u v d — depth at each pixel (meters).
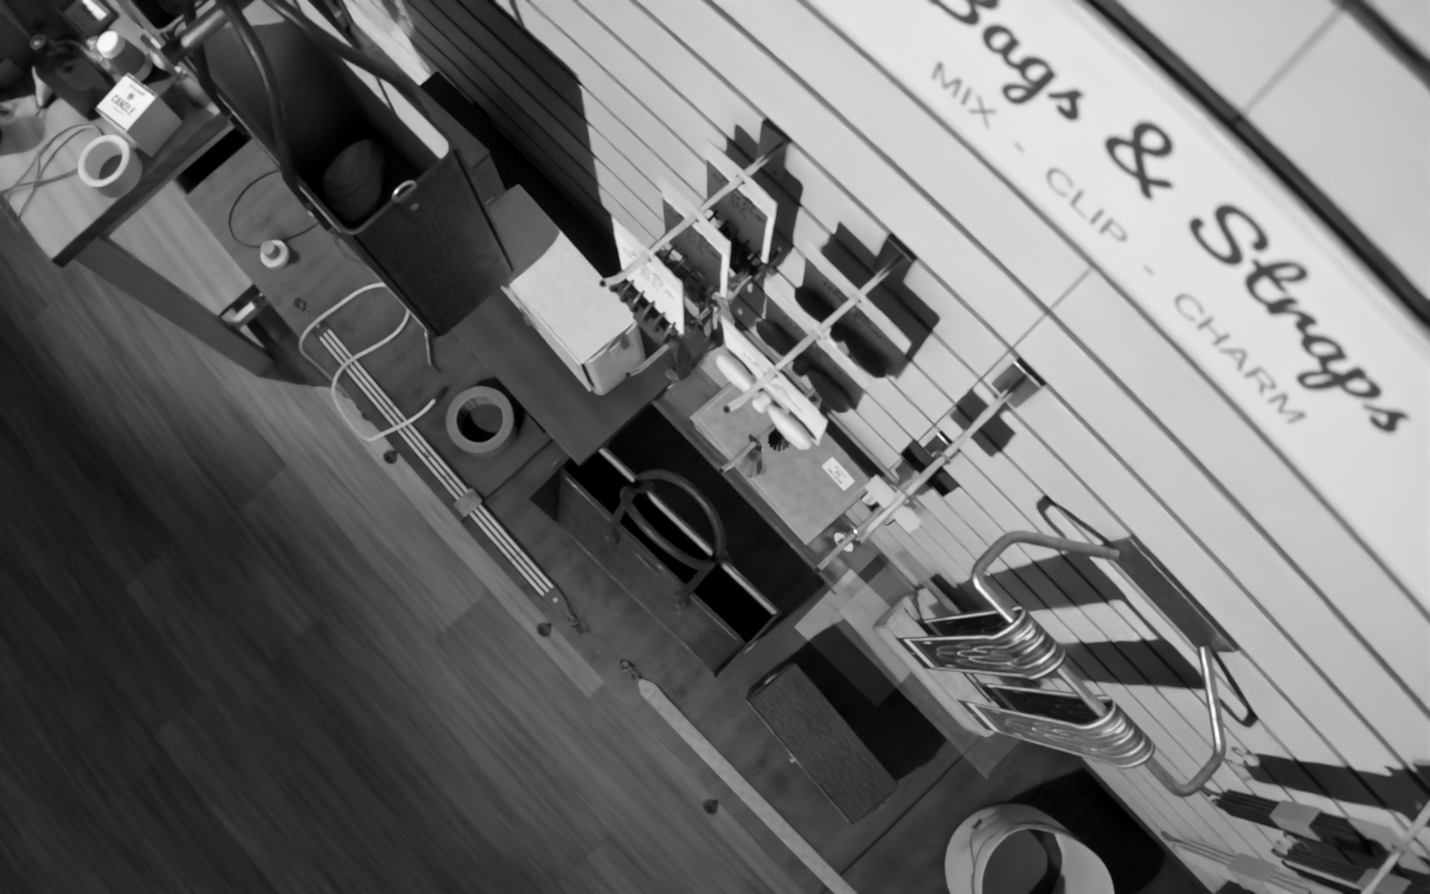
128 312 2.510
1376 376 0.367
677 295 0.696
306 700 2.322
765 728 1.490
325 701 2.322
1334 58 0.291
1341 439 0.414
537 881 2.247
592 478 1.499
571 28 0.835
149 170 1.620
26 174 1.620
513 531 1.545
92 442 2.440
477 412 1.581
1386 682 0.542
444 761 2.299
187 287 2.250
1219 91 0.343
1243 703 0.755
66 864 2.230
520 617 2.367
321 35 0.669
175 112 1.642
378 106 0.939
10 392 2.465
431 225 0.839
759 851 2.265
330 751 2.299
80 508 2.406
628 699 1.497
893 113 0.542
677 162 0.887
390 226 0.786
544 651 2.352
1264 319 0.402
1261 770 0.821
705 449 1.572
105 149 1.600
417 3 1.179
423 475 1.560
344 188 1.024
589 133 1.032
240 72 0.891
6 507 2.404
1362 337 0.359
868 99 0.552
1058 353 0.596
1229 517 0.566
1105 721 0.703
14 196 1.611
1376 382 0.369
